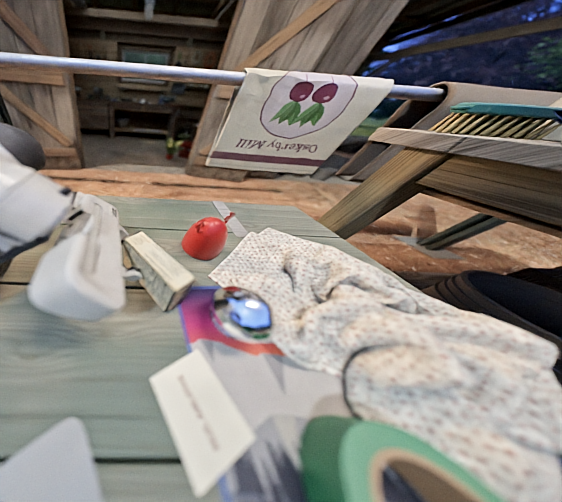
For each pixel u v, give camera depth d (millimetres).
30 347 191
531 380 174
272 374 184
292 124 608
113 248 209
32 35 1201
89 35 3237
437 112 555
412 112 641
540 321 424
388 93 551
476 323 193
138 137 4156
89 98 3642
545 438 139
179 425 150
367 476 113
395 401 166
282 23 1149
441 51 10991
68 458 133
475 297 396
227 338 209
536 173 282
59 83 1409
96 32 3208
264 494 126
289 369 189
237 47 1264
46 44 1256
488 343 189
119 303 150
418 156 393
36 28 1194
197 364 186
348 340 188
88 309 140
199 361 189
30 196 147
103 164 2236
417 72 12431
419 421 156
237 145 663
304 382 180
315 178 2254
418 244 1183
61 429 145
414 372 152
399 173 419
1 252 173
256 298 188
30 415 151
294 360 185
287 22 1147
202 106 3947
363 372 172
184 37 3192
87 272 152
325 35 1146
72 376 173
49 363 181
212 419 154
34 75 1348
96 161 2326
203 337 210
